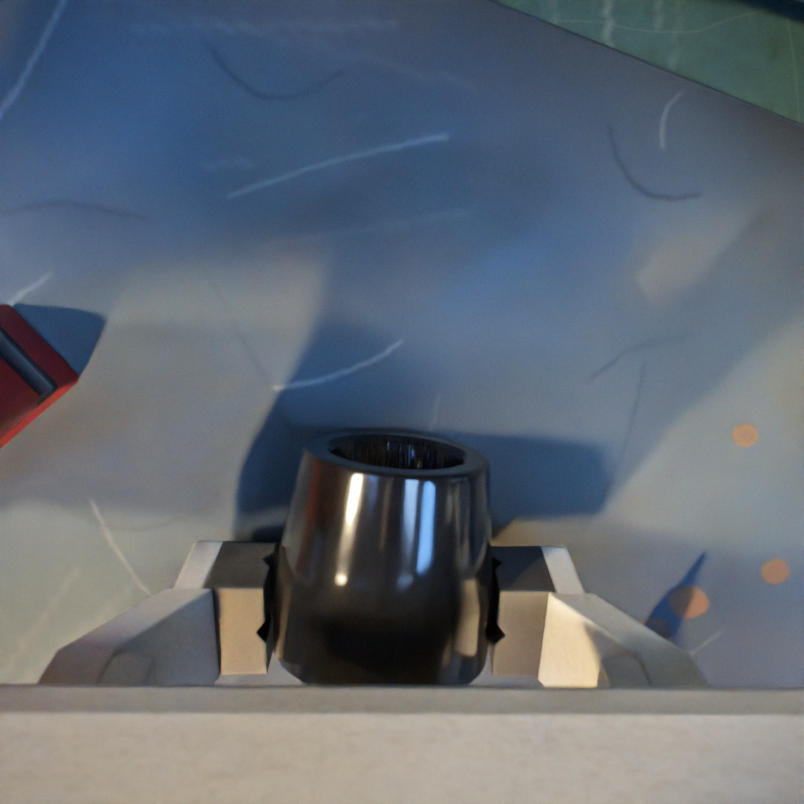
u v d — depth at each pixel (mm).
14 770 71
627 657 102
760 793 73
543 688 86
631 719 81
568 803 71
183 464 136
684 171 137
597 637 110
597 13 131
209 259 130
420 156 131
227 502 139
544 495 146
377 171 130
